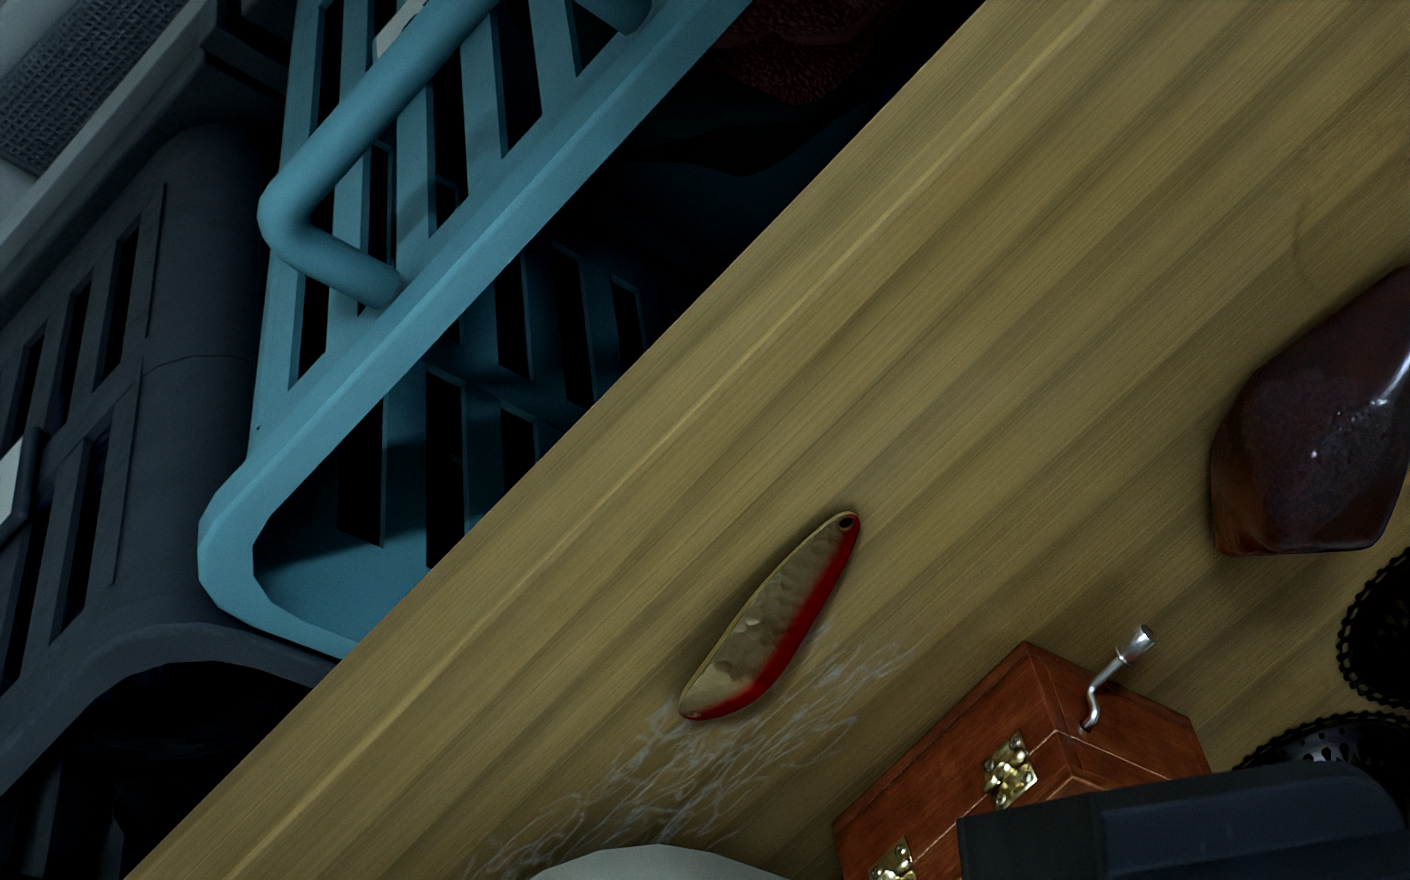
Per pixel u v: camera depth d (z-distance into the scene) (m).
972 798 0.412
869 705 0.420
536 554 0.372
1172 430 0.396
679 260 0.940
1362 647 0.454
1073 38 0.331
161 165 0.819
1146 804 0.185
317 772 0.390
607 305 0.865
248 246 0.768
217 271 0.749
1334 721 0.472
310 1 0.783
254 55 0.826
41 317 0.830
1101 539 0.409
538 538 0.374
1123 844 0.185
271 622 0.596
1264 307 0.382
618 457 0.367
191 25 0.843
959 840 0.258
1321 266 0.380
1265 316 0.383
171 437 0.672
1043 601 0.416
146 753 0.863
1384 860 0.183
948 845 0.411
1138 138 0.348
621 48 0.550
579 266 0.874
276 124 0.853
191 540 0.632
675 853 0.413
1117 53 0.336
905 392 0.369
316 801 0.391
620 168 0.907
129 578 0.621
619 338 0.944
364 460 0.719
